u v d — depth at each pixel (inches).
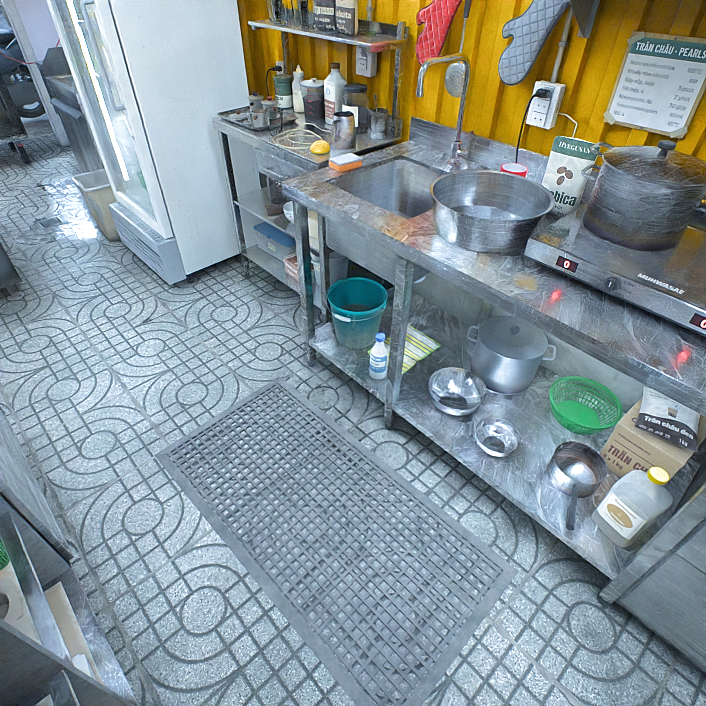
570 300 40.77
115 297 97.04
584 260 40.73
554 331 39.40
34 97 180.91
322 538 58.72
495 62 58.15
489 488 64.30
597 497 55.99
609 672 48.13
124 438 69.98
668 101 46.81
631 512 47.95
